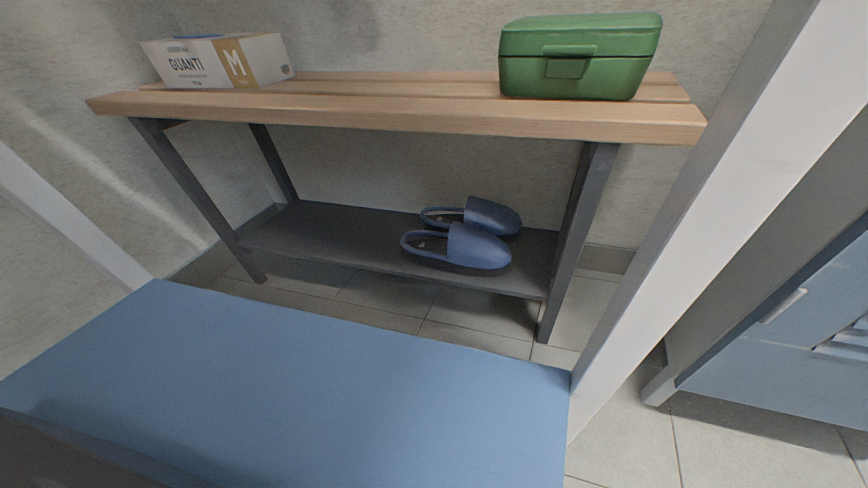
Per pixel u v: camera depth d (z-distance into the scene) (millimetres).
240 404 364
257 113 468
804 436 536
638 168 647
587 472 512
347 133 786
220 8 657
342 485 299
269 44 551
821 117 123
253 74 532
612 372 294
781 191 146
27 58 527
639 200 695
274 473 309
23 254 569
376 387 372
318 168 897
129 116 551
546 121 360
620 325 244
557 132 366
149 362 414
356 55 646
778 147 134
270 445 329
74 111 589
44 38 539
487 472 301
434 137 727
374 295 836
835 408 393
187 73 560
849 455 514
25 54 524
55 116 569
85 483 163
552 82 395
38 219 417
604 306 770
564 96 403
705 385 435
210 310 479
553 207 769
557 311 603
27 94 535
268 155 827
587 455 530
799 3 111
